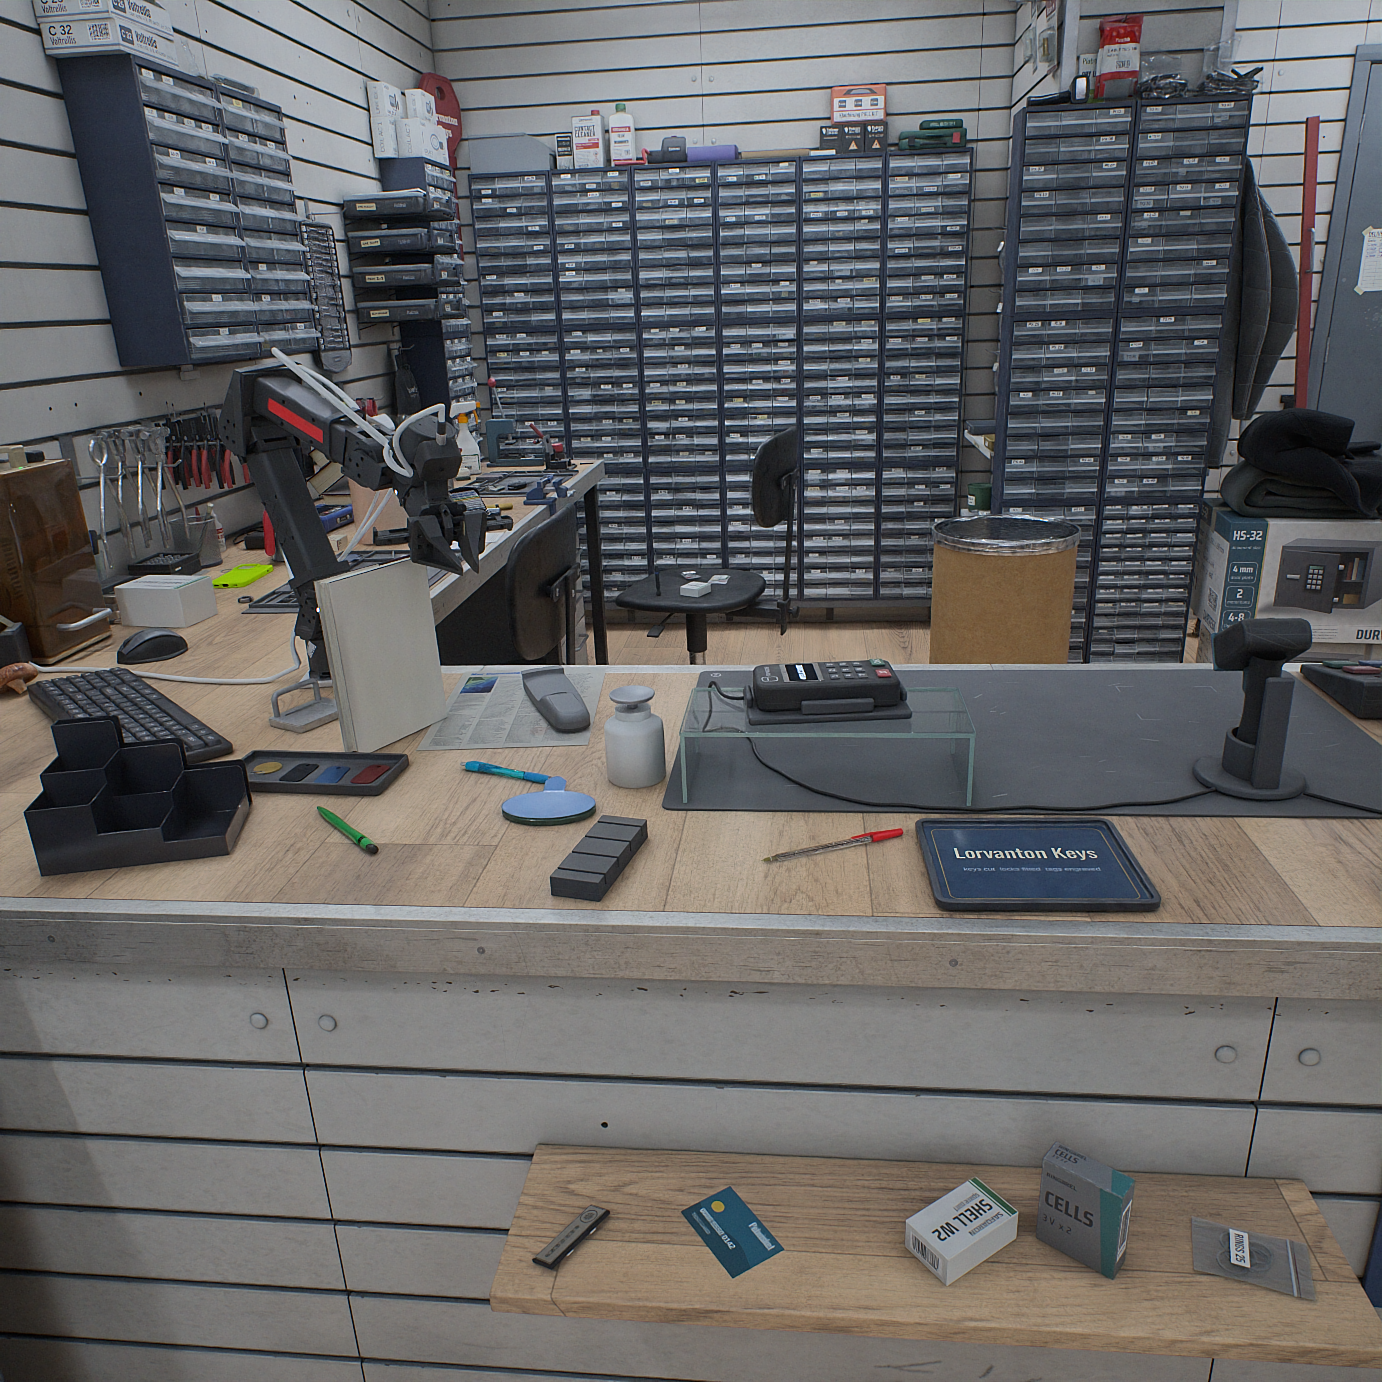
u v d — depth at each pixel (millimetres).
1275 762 1087
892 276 4138
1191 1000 942
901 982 926
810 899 960
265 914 972
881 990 971
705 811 1133
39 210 1977
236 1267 1178
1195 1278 899
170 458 2288
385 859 1061
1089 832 1045
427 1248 1139
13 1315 1243
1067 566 3076
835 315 4070
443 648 3466
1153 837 1043
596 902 970
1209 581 3356
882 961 920
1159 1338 852
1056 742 1261
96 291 2133
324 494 2886
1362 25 3712
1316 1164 988
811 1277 914
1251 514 3179
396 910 970
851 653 4220
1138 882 955
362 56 3400
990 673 1494
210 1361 1235
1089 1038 966
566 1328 1159
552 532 1980
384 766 1263
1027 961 906
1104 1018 958
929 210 3917
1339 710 1327
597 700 1458
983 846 1027
